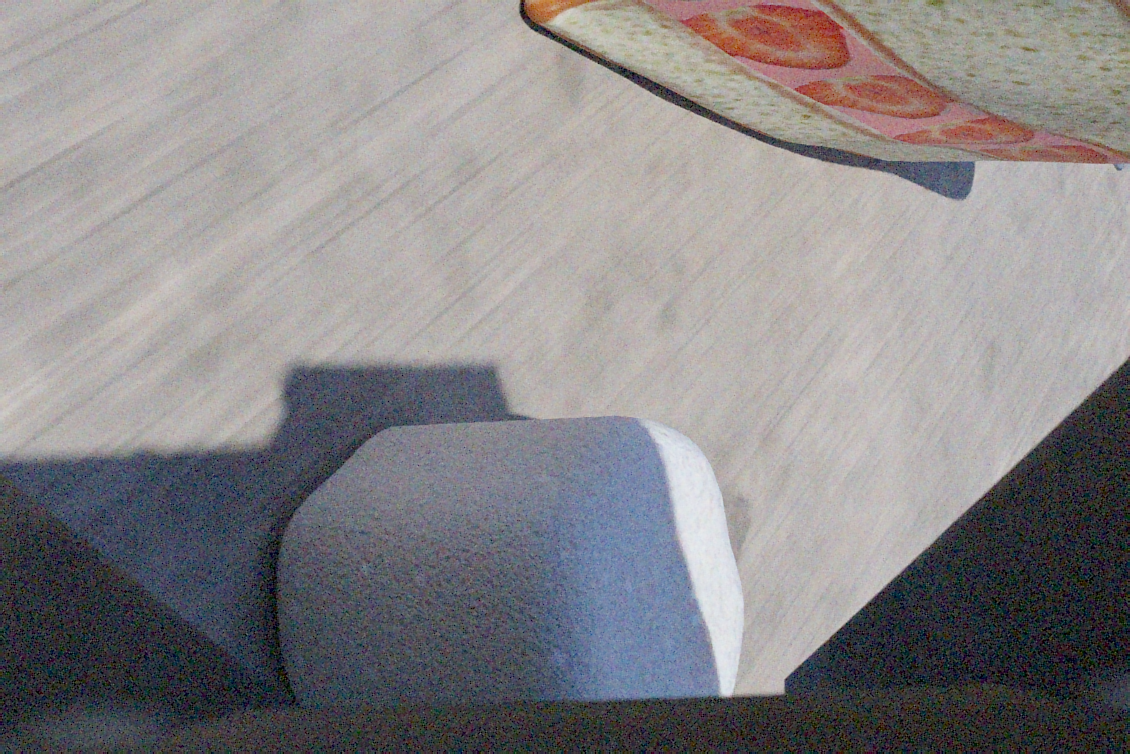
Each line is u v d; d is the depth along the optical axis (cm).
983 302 29.1
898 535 25.8
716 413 21.8
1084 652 5.9
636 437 15.0
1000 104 20.7
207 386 14.9
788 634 22.9
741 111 21.6
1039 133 22.5
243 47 15.6
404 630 14.3
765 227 23.2
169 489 14.5
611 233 20.2
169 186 14.7
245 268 15.4
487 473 14.8
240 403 15.2
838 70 19.9
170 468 14.5
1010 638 6.8
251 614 15.1
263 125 15.7
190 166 14.9
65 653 7.0
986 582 7.2
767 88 20.8
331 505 15.1
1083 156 23.8
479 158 18.3
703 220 21.9
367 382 16.6
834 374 24.5
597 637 14.1
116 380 14.1
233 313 15.2
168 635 9.0
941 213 28.0
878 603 9.5
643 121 20.9
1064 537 6.1
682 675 15.2
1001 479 6.9
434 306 17.5
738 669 21.8
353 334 16.5
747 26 18.9
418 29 17.6
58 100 13.8
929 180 27.7
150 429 14.3
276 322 15.7
